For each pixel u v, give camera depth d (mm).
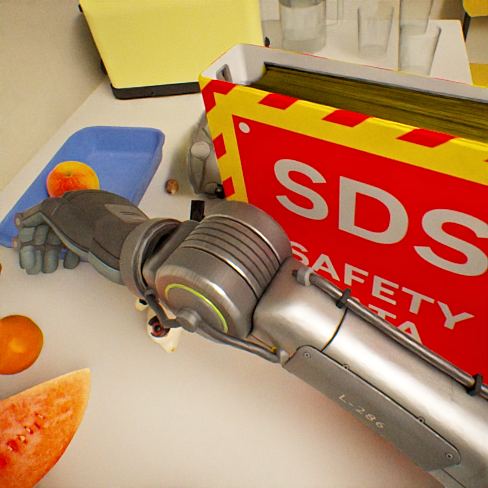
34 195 621
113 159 723
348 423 398
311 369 263
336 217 304
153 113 817
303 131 267
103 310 513
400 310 335
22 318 465
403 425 248
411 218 265
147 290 305
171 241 319
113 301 521
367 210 282
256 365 446
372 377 250
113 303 519
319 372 260
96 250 333
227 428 406
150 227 326
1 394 452
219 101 292
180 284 264
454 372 254
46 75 812
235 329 261
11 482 373
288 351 265
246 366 447
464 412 245
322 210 307
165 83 833
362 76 282
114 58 797
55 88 838
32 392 376
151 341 478
